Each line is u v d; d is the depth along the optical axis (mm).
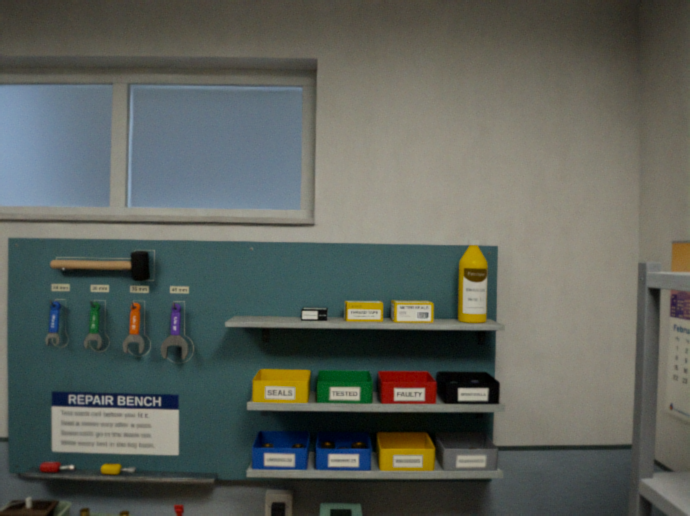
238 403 1656
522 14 1704
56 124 1808
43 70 1780
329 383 1504
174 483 1691
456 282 1668
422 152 1700
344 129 1694
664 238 1577
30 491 1680
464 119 1702
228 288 1653
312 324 1511
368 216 1698
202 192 1821
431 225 1702
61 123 1808
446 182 1702
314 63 1736
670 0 1541
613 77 1712
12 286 1638
